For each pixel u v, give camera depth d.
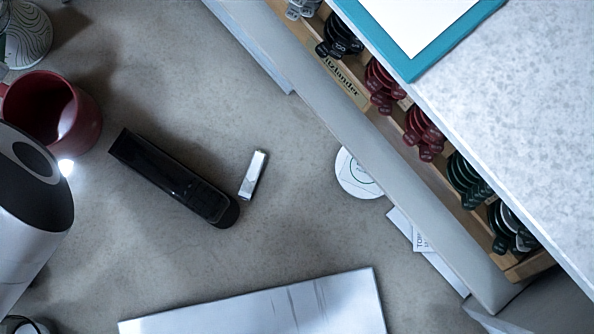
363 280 0.955
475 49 0.356
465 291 0.956
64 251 0.984
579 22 0.355
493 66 0.355
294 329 0.952
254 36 0.795
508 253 0.724
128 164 0.950
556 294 0.656
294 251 0.972
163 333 0.958
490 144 0.352
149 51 1.003
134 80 1.001
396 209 0.968
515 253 0.705
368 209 0.974
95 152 0.994
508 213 0.693
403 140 0.715
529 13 0.357
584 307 0.565
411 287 0.963
